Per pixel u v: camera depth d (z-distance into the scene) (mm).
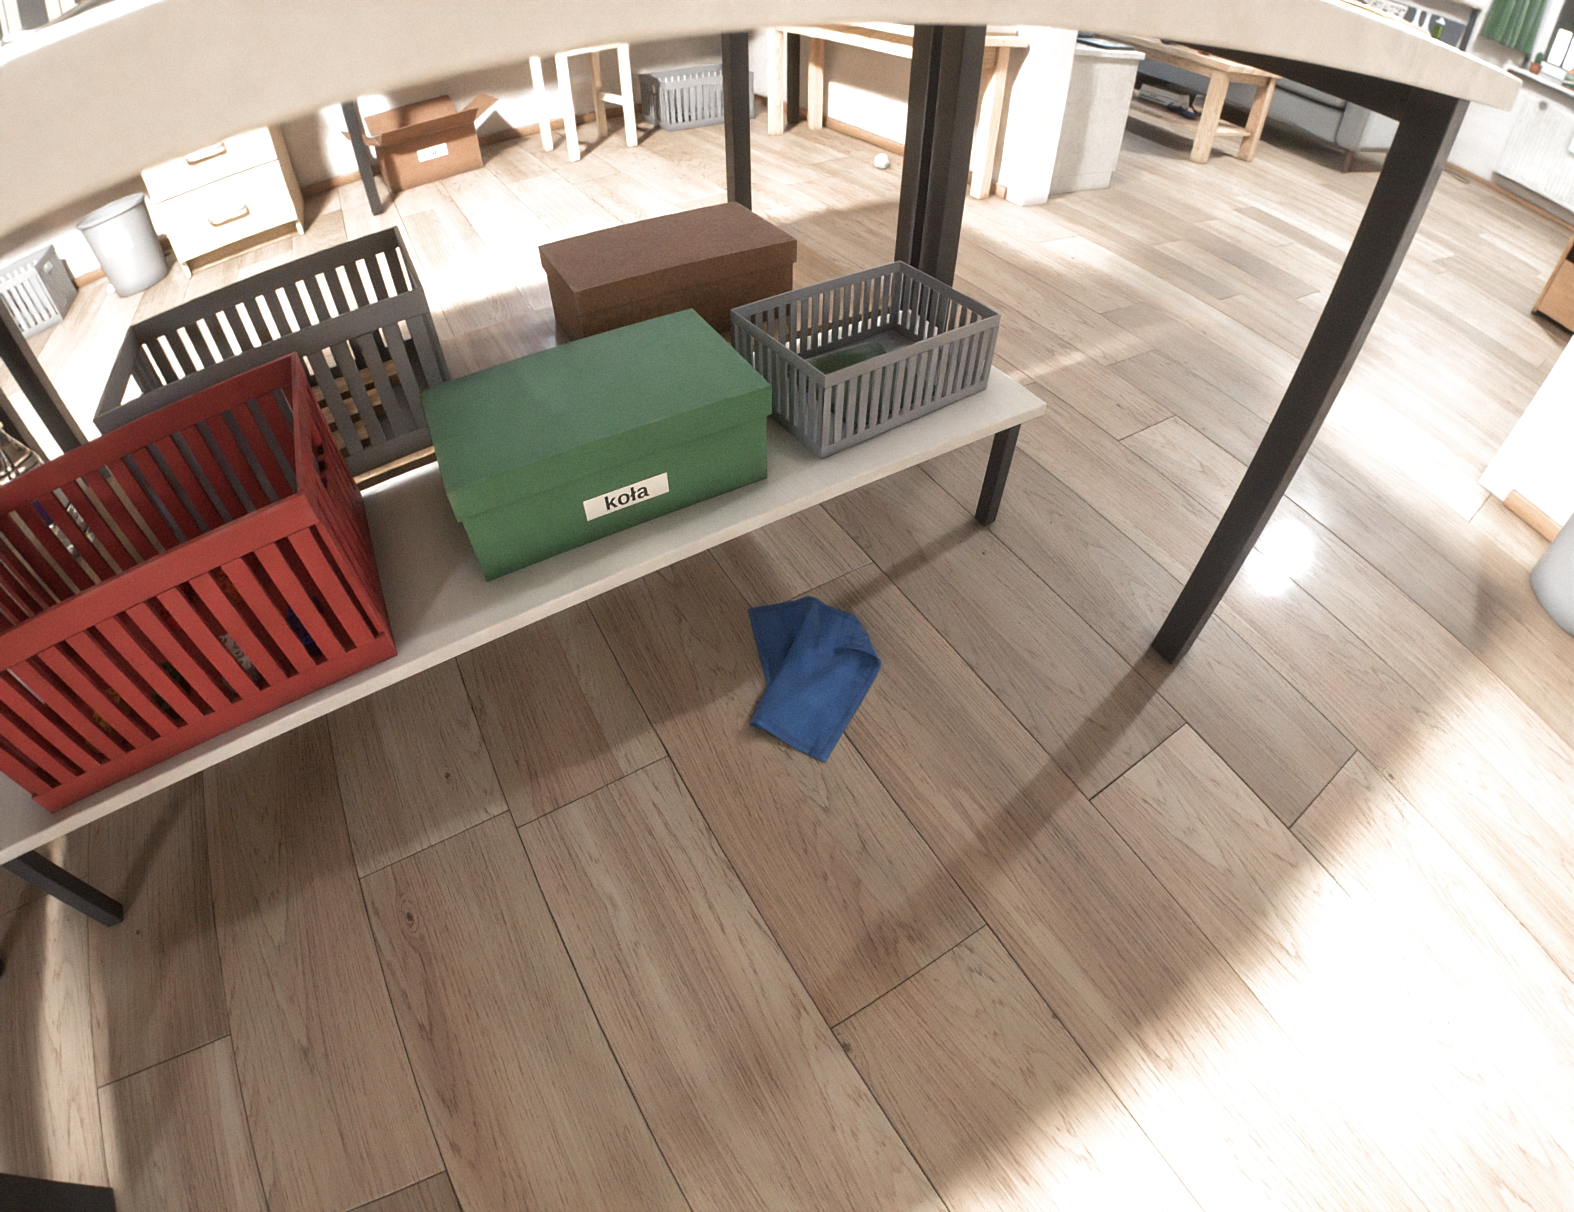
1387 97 412
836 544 1043
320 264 848
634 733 839
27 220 83
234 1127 523
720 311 997
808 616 927
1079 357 1412
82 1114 499
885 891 712
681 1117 569
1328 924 652
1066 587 987
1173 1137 533
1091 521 1078
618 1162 541
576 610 964
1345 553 1036
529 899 704
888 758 816
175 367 1515
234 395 629
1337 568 1013
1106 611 957
